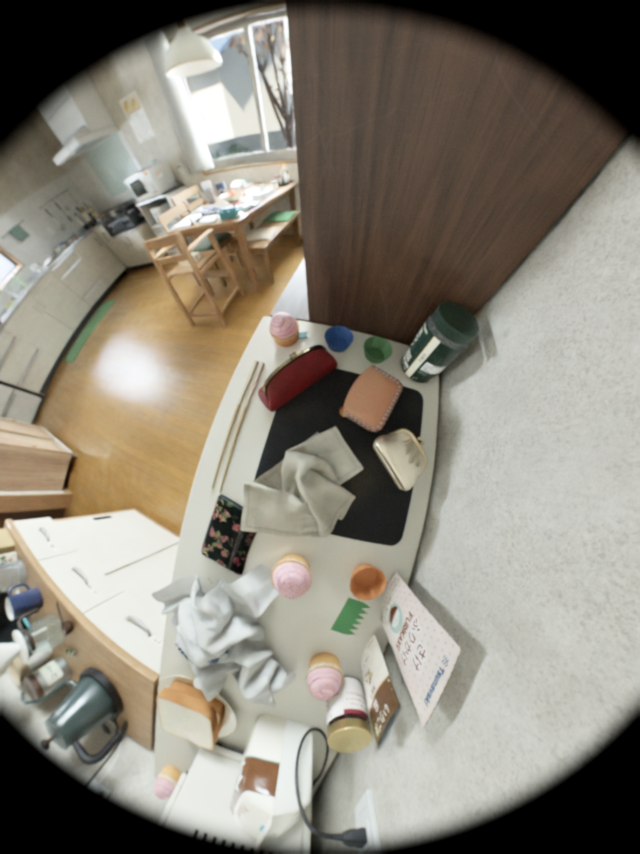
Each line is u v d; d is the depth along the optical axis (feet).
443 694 0.290
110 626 0.825
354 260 0.712
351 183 0.402
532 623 0.219
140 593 1.425
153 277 5.865
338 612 0.733
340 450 0.946
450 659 0.290
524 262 0.430
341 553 0.825
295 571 0.674
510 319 0.537
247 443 0.975
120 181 3.050
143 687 0.569
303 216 0.551
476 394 0.735
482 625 0.336
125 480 3.501
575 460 0.268
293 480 0.902
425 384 1.071
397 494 0.891
